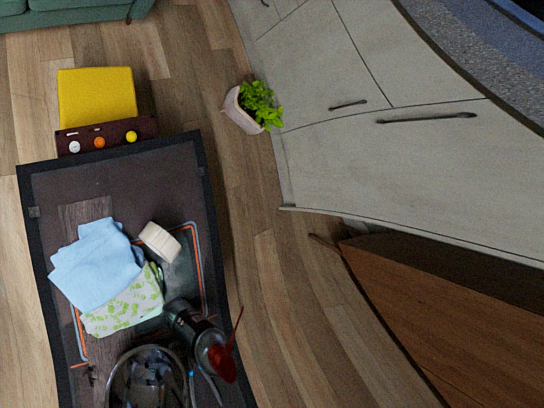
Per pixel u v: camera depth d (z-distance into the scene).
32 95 1.469
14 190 1.334
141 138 0.877
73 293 0.657
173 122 1.538
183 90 1.599
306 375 1.265
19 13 1.207
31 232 0.711
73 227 0.724
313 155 1.219
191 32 1.718
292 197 1.437
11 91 1.459
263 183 1.523
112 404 0.560
